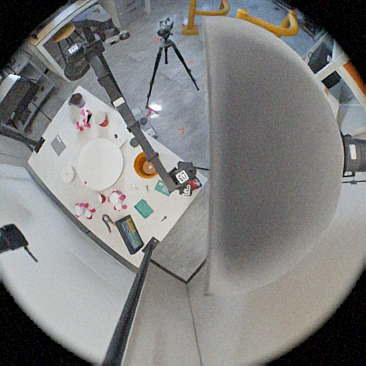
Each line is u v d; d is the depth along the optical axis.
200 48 1.943
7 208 0.637
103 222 1.053
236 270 0.259
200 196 1.839
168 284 1.484
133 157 1.083
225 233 0.268
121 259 1.375
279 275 0.250
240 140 0.273
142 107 1.865
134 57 1.899
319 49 0.867
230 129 0.277
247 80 0.276
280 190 0.262
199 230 1.819
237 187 0.269
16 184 0.874
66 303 0.498
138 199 1.071
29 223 0.732
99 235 1.047
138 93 1.872
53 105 1.822
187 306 1.270
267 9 2.101
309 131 0.274
